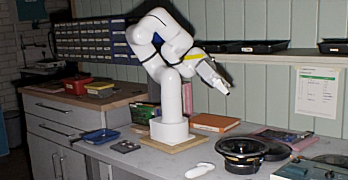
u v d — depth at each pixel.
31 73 3.803
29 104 2.231
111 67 2.275
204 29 1.683
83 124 1.801
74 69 3.667
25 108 2.288
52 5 4.196
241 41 1.552
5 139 3.337
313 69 1.350
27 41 4.050
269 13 1.433
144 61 1.453
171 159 1.273
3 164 3.413
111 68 2.277
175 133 1.376
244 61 1.322
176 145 1.360
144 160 1.285
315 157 1.115
